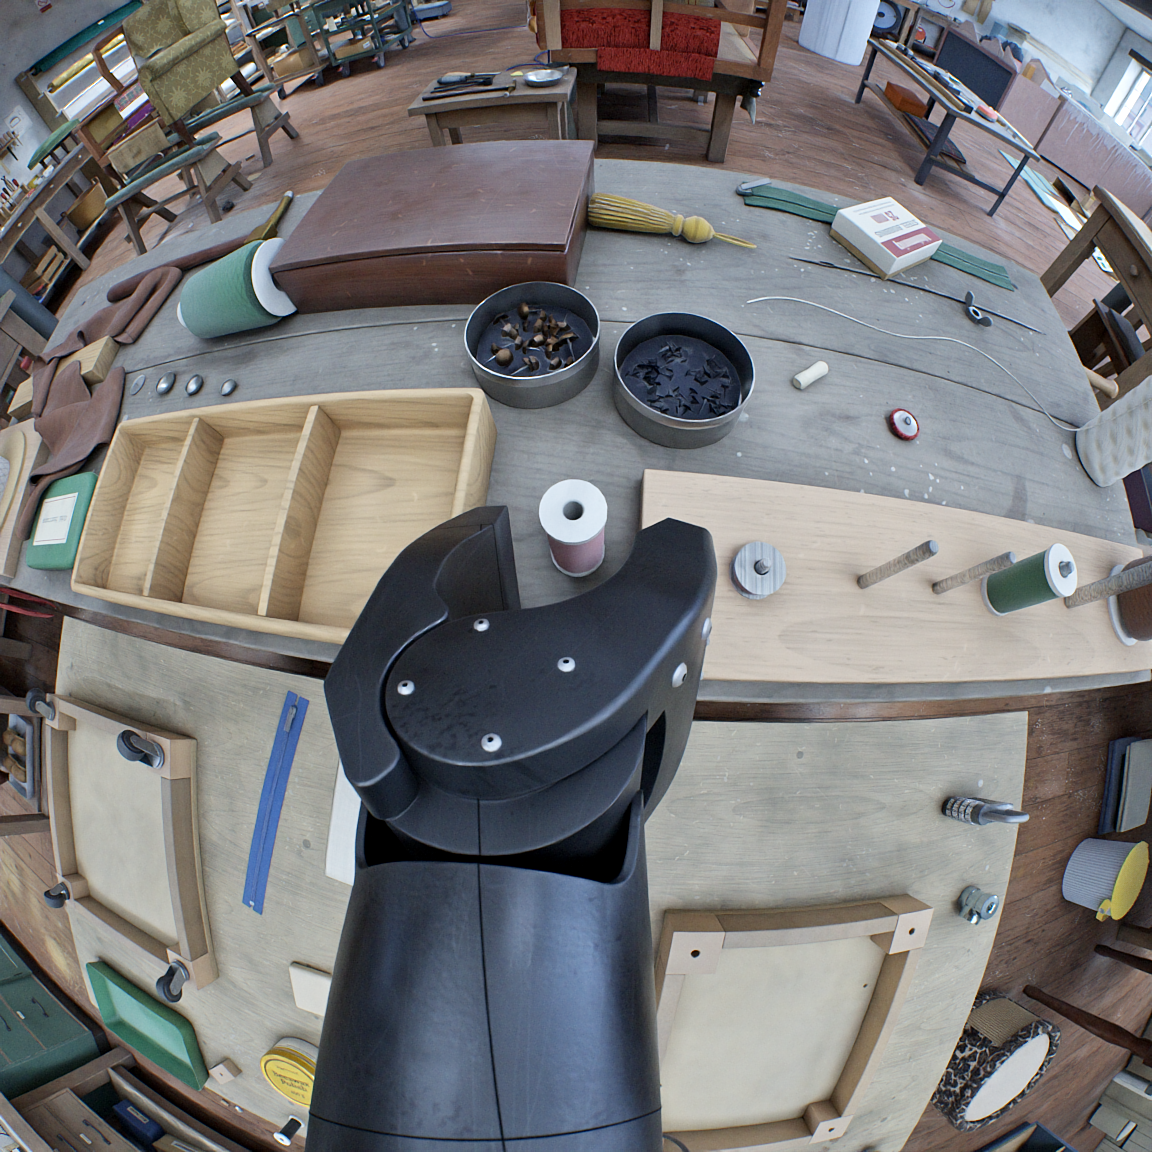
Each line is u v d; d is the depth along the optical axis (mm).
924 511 229
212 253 326
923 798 434
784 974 382
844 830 433
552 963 59
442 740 83
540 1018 51
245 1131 647
